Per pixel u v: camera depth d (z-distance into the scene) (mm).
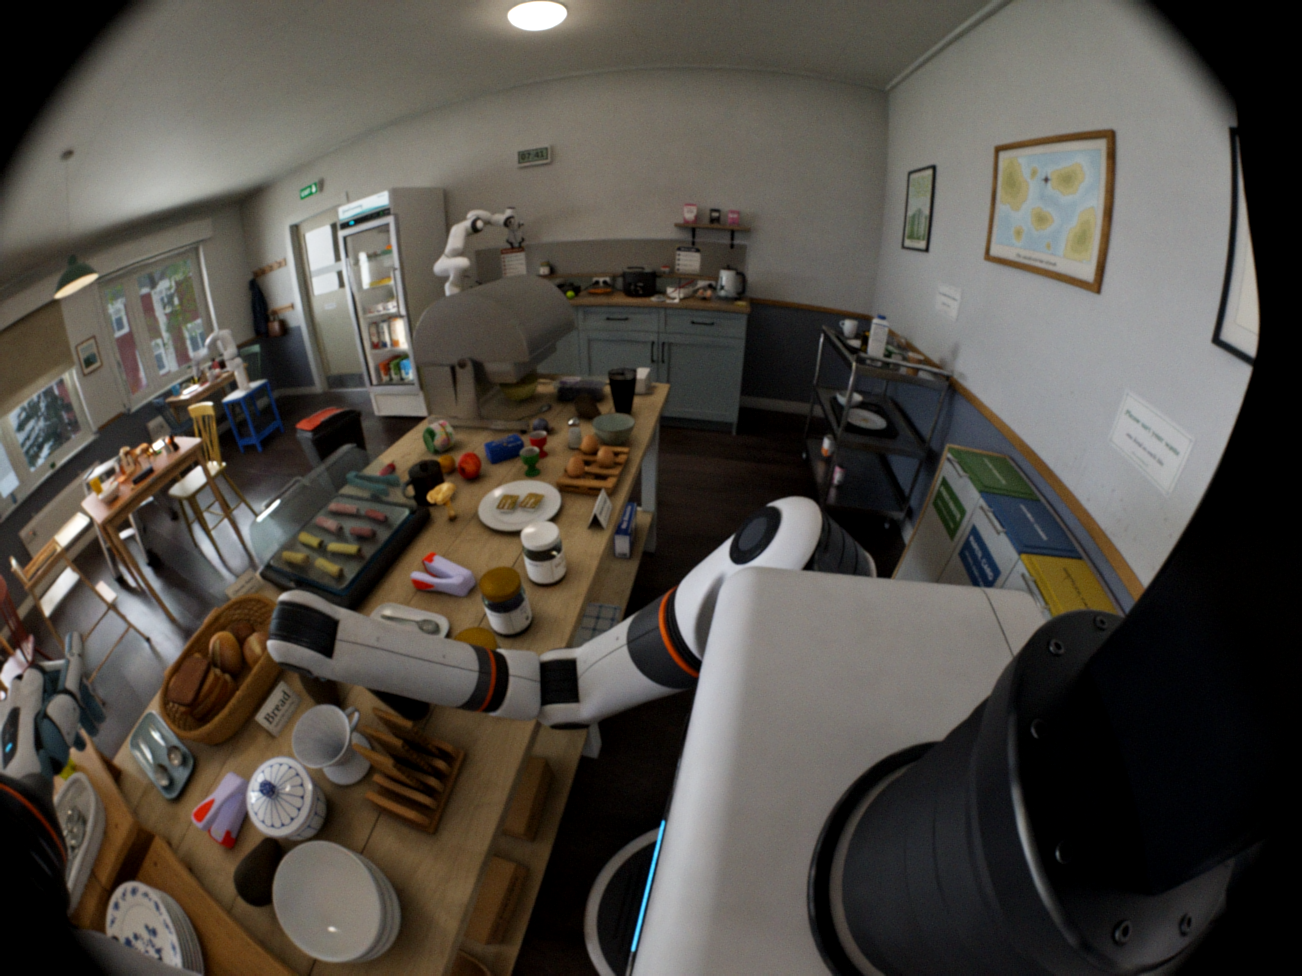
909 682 134
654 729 1292
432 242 2773
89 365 1569
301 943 182
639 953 79
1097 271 605
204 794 332
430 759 449
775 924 72
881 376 1611
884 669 140
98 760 207
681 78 2001
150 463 1358
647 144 2354
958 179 1264
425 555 835
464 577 747
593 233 2821
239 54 569
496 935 547
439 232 2815
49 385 1125
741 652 153
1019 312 1049
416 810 413
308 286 3457
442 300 1090
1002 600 162
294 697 514
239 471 2714
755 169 2331
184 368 2878
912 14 768
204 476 1777
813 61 1590
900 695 130
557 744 1020
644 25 1370
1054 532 805
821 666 144
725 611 177
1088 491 756
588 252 2911
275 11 442
